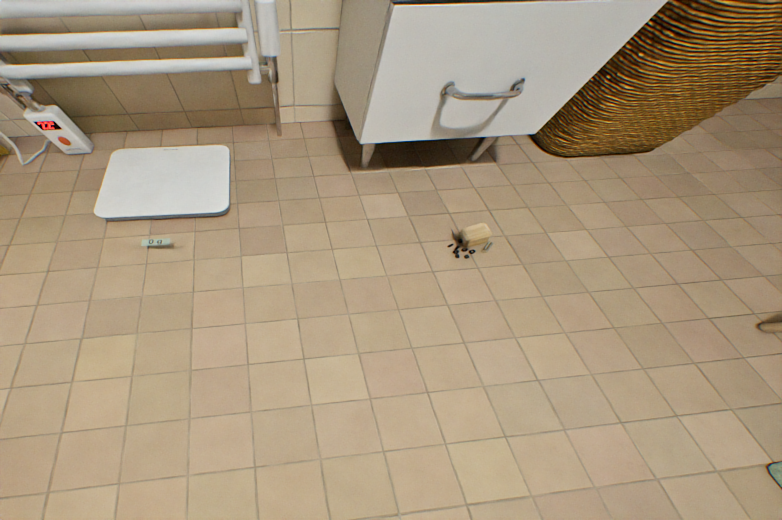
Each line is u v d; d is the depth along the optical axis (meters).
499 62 0.370
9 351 0.408
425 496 0.333
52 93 0.554
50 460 0.346
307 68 0.555
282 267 0.481
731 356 0.417
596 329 0.435
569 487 0.338
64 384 0.388
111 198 0.521
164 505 0.326
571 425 0.370
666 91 0.470
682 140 0.659
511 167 0.608
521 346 0.420
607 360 0.412
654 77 0.447
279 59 0.534
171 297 0.452
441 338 0.425
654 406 0.383
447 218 0.538
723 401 0.387
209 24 0.470
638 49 0.443
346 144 0.639
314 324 0.433
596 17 0.329
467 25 0.323
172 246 0.500
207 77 0.553
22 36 0.413
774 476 0.344
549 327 0.435
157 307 0.444
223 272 0.475
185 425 0.365
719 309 0.453
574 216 0.543
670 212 0.551
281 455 0.351
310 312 0.443
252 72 0.498
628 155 0.631
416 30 0.323
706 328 0.437
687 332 0.434
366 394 0.386
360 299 0.454
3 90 0.488
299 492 0.333
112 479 0.337
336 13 0.472
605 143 0.587
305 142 0.642
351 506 0.327
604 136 0.565
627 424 0.372
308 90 0.600
